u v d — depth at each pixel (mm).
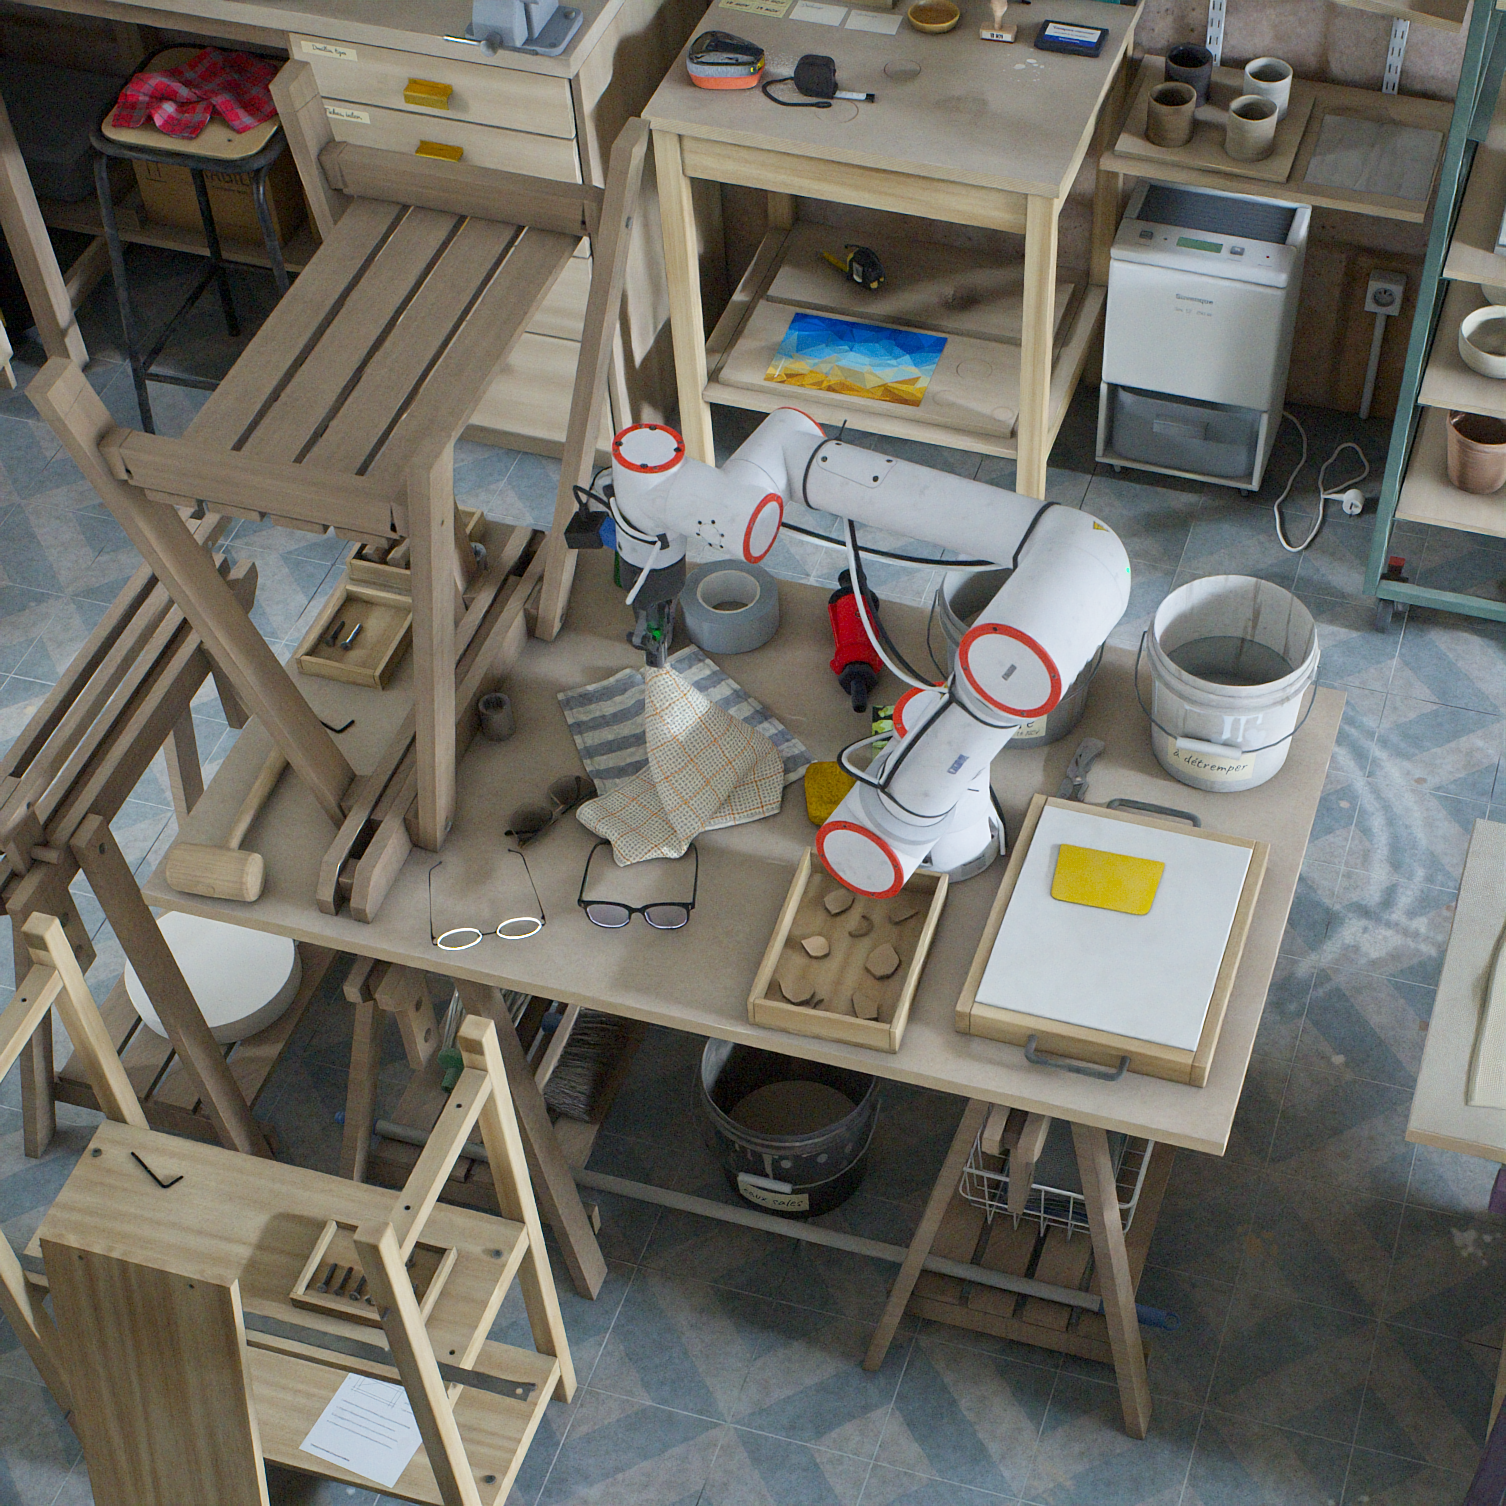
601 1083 3691
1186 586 3048
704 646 3250
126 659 3287
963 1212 3581
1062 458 4786
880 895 2860
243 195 4841
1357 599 4551
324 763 2977
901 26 4228
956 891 3007
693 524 2636
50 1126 3794
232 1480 3209
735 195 4875
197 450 2531
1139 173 4179
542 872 3023
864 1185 3773
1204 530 4663
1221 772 3071
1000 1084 2833
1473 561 4614
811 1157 3585
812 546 4633
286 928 2976
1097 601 2481
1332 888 4132
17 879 3216
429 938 2960
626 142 2723
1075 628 2456
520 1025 3783
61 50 5060
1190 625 3102
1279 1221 3736
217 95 4298
